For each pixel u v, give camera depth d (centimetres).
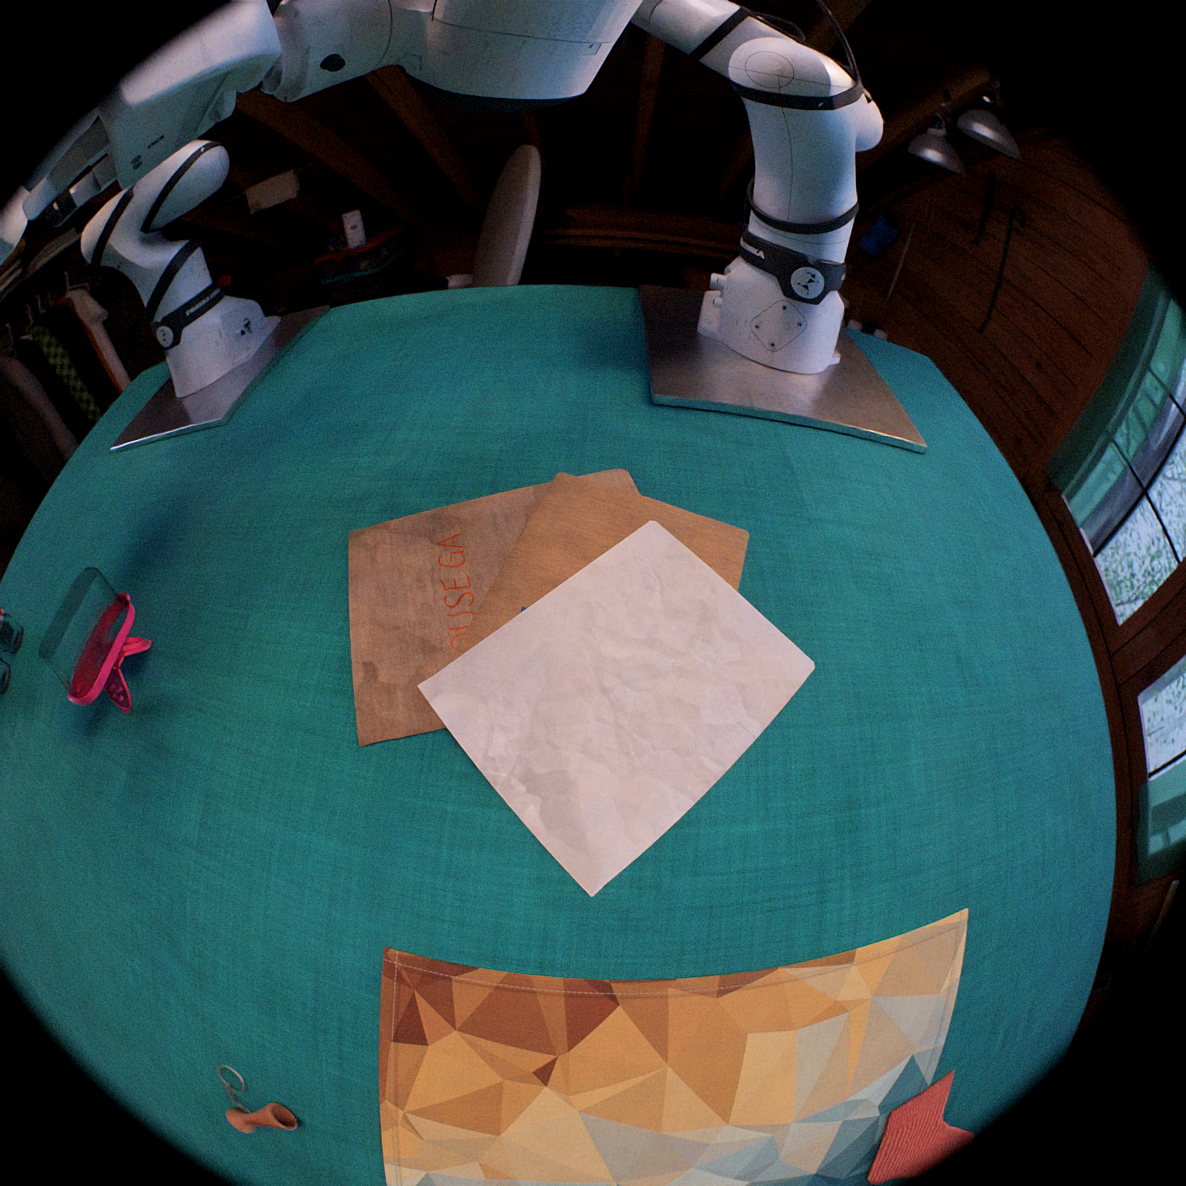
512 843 21.2
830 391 41.1
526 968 17.5
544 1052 14.4
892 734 23.3
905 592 28.9
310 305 238.0
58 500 40.3
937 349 123.9
